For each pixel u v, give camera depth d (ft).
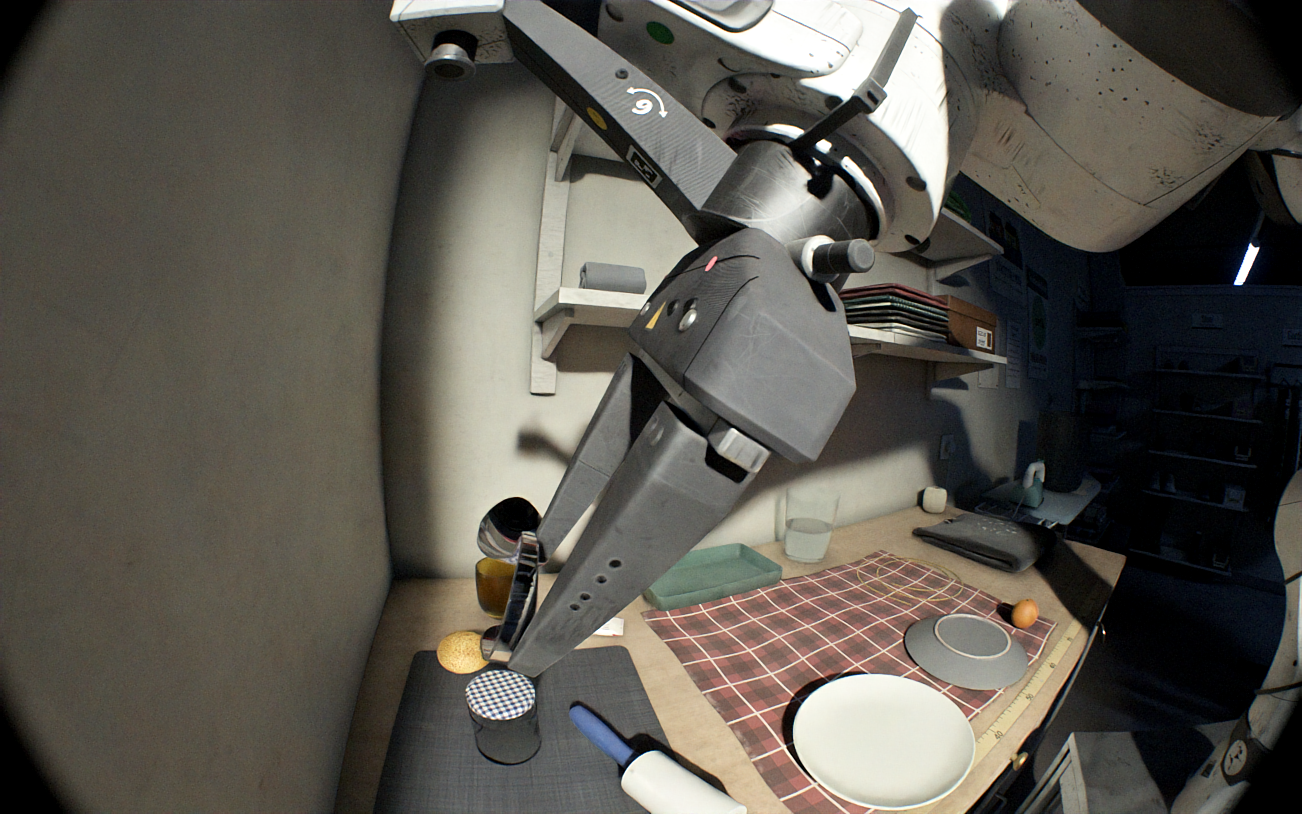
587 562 0.303
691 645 1.764
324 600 1.044
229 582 0.542
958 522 2.981
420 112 1.982
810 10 0.257
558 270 2.321
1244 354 2.968
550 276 2.307
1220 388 3.729
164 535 0.369
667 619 1.988
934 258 3.551
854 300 2.579
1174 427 5.055
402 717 1.076
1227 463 3.143
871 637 1.717
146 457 0.349
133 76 0.166
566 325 1.800
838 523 3.400
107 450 0.260
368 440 1.801
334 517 1.260
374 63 1.100
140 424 0.339
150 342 0.361
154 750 0.166
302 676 0.753
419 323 2.124
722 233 0.386
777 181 0.331
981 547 2.332
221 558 0.532
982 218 4.257
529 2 0.288
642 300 1.684
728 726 1.230
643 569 0.304
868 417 3.437
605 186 2.451
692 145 0.352
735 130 0.365
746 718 1.263
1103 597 1.459
